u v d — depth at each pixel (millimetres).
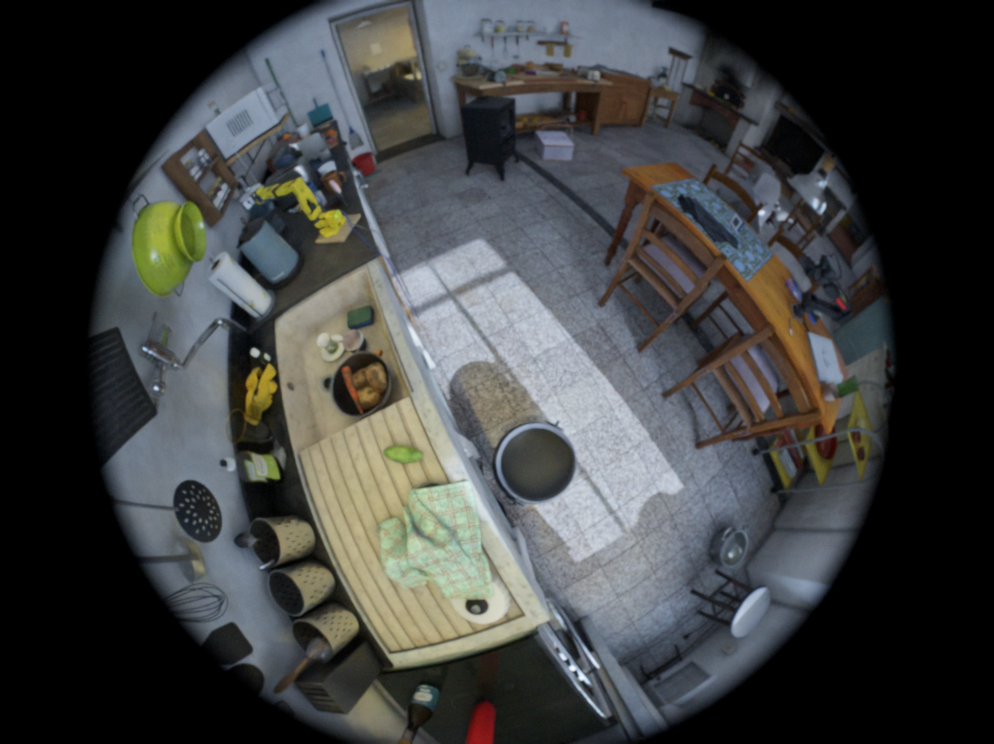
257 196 658
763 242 964
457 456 606
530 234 1994
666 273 1111
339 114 1861
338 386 763
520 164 2421
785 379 643
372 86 3735
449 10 1158
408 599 488
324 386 830
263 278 849
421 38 1533
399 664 416
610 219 2048
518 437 1375
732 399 1010
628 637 955
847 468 683
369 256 820
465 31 1469
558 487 1245
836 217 1681
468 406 1537
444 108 2366
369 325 897
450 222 2097
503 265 1887
